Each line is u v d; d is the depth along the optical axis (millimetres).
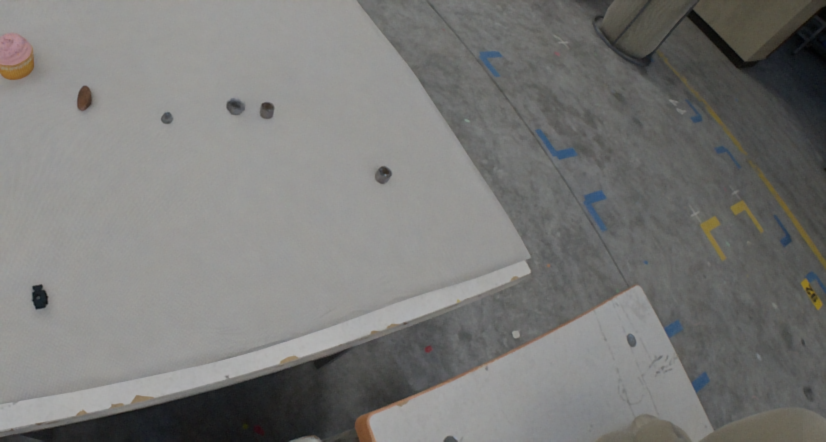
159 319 505
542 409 475
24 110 649
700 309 1343
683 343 1271
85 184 590
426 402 484
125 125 641
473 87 1871
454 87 1859
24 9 771
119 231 558
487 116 1783
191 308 513
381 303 523
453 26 2100
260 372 483
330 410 1181
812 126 2124
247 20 774
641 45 2075
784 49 2727
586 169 1675
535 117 1809
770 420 277
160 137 633
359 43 762
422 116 682
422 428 468
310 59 731
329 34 769
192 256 546
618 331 527
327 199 594
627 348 514
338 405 1188
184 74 697
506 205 1552
